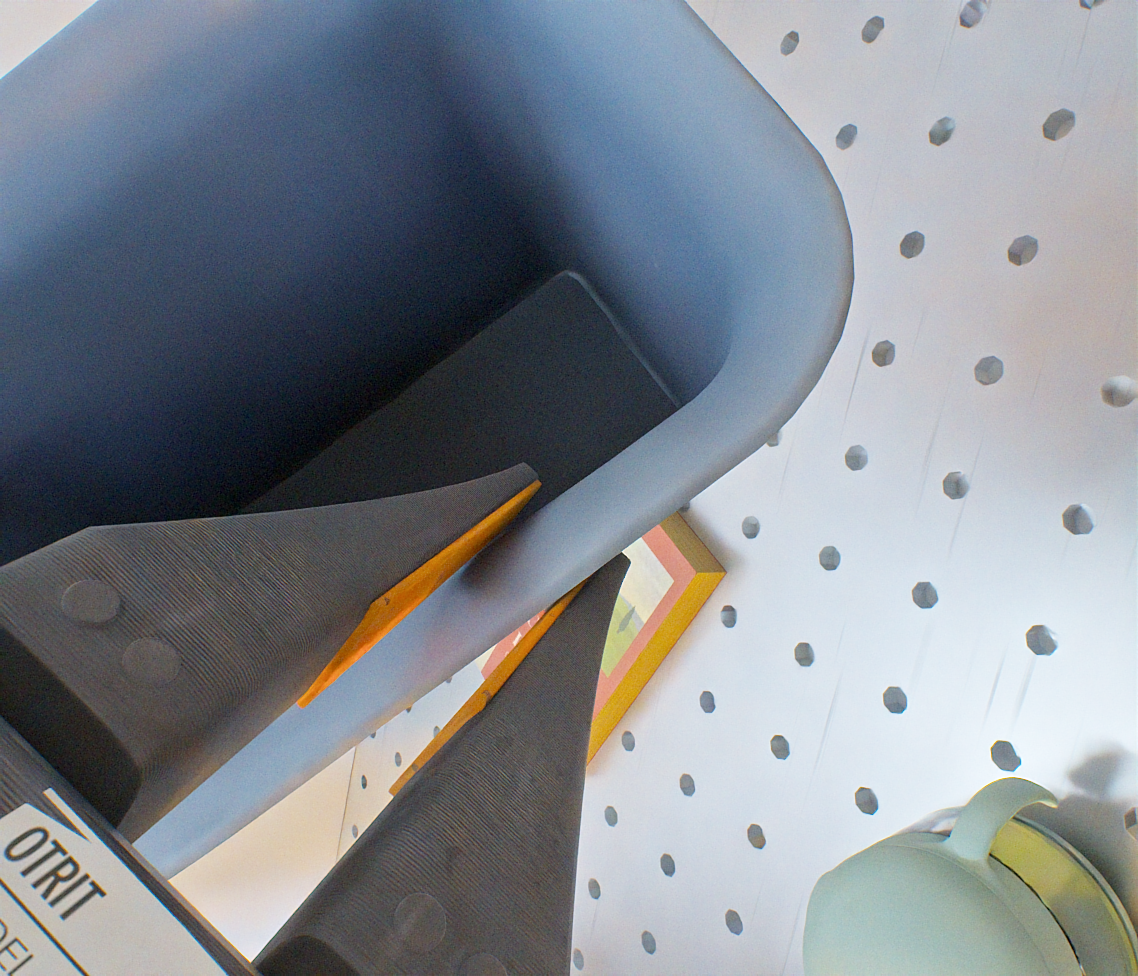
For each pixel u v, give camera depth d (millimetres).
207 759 82
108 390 204
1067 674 335
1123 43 331
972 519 366
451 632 119
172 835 124
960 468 372
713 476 113
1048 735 339
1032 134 356
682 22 125
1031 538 348
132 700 68
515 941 73
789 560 438
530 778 88
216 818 121
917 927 275
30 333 182
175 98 161
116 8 150
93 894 55
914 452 388
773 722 440
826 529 422
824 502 424
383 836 75
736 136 124
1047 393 346
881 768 393
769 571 447
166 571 78
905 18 403
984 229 369
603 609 120
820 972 300
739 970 448
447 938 70
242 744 93
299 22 160
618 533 114
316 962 66
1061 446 341
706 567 463
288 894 798
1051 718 338
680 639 493
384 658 124
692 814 479
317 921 66
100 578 73
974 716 361
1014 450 355
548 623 111
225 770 127
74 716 67
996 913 272
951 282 379
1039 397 348
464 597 123
